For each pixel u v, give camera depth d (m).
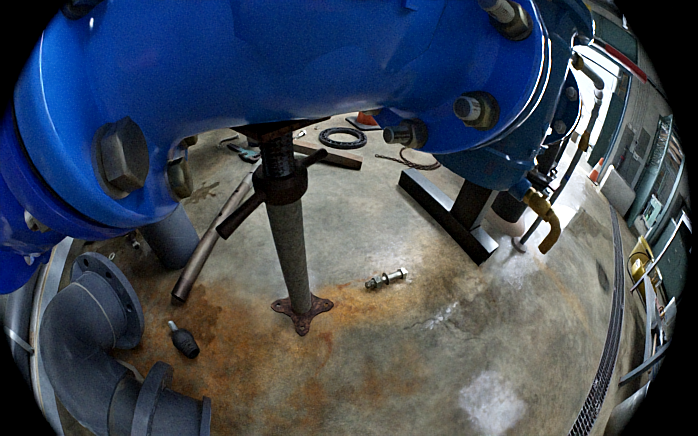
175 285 0.472
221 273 0.568
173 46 0.054
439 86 0.149
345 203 0.815
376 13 0.075
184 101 0.084
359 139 1.183
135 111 0.066
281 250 0.320
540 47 0.072
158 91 0.069
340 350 0.451
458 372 0.401
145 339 0.379
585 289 0.526
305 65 0.093
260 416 0.320
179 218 0.500
